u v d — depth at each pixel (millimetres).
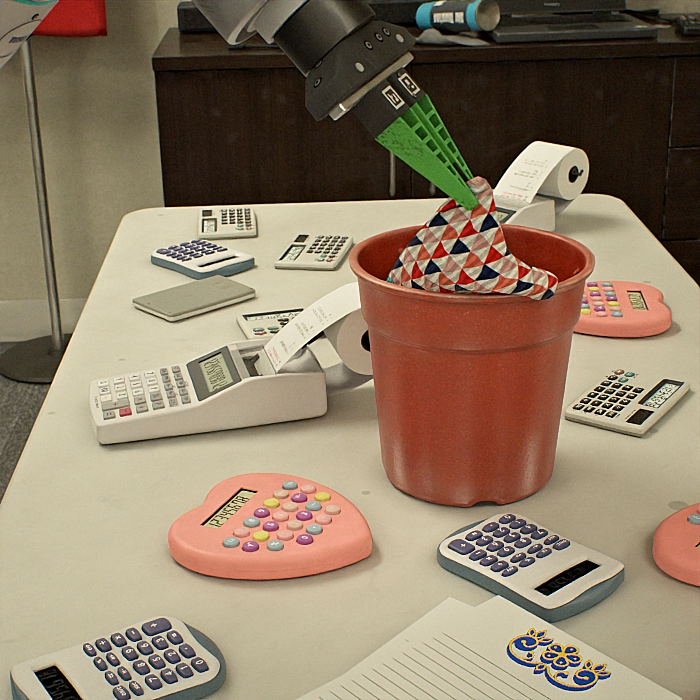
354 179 2717
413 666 684
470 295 808
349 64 739
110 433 983
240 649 740
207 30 2873
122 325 1230
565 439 982
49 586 806
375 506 892
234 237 1480
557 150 1479
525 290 795
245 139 2677
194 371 1051
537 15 3023
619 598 780
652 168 2735
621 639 741
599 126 2697
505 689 664
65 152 3094
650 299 1217
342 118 2669
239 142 2678
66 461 966
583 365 1115
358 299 1024
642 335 1168
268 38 767
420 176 2720
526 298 812
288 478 898
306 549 809
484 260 788
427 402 857
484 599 782
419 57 2618
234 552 808
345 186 2722
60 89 3040
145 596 794
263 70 2627
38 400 2909
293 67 2635
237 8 740
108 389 1037
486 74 2648
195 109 2650
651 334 1170
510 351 834
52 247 3018
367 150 2696
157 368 1070
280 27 760
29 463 965
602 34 2656
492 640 704
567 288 828
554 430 896
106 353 1165
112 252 1444
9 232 3160
